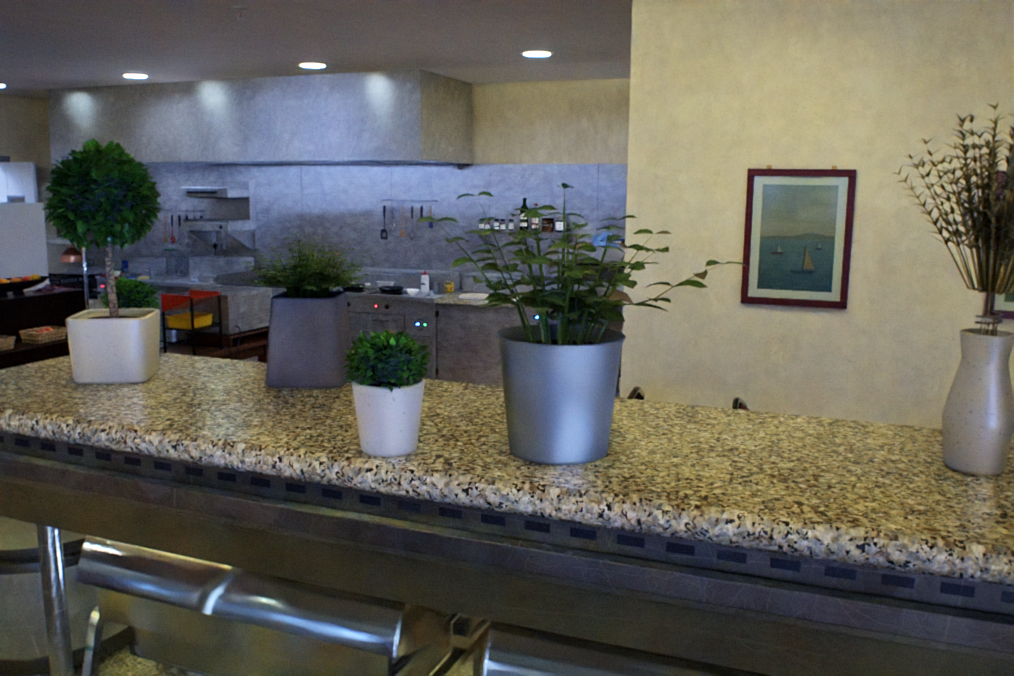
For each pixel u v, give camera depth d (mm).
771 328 4378
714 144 4347
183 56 6428
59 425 943
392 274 8361
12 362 4810
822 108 4138
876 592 679
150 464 939
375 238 8640
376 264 8679
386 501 834
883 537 647
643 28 4389
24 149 9325
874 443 880
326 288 1115
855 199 4144
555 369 778
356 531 832
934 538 638
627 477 770
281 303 1088
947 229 777
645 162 4487
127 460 951
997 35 3822
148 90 8126
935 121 3967
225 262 8876
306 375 1095
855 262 4186
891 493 733
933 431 925
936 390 4136
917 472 788
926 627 653
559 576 760
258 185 9056
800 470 793
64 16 4882
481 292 8034
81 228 1063
